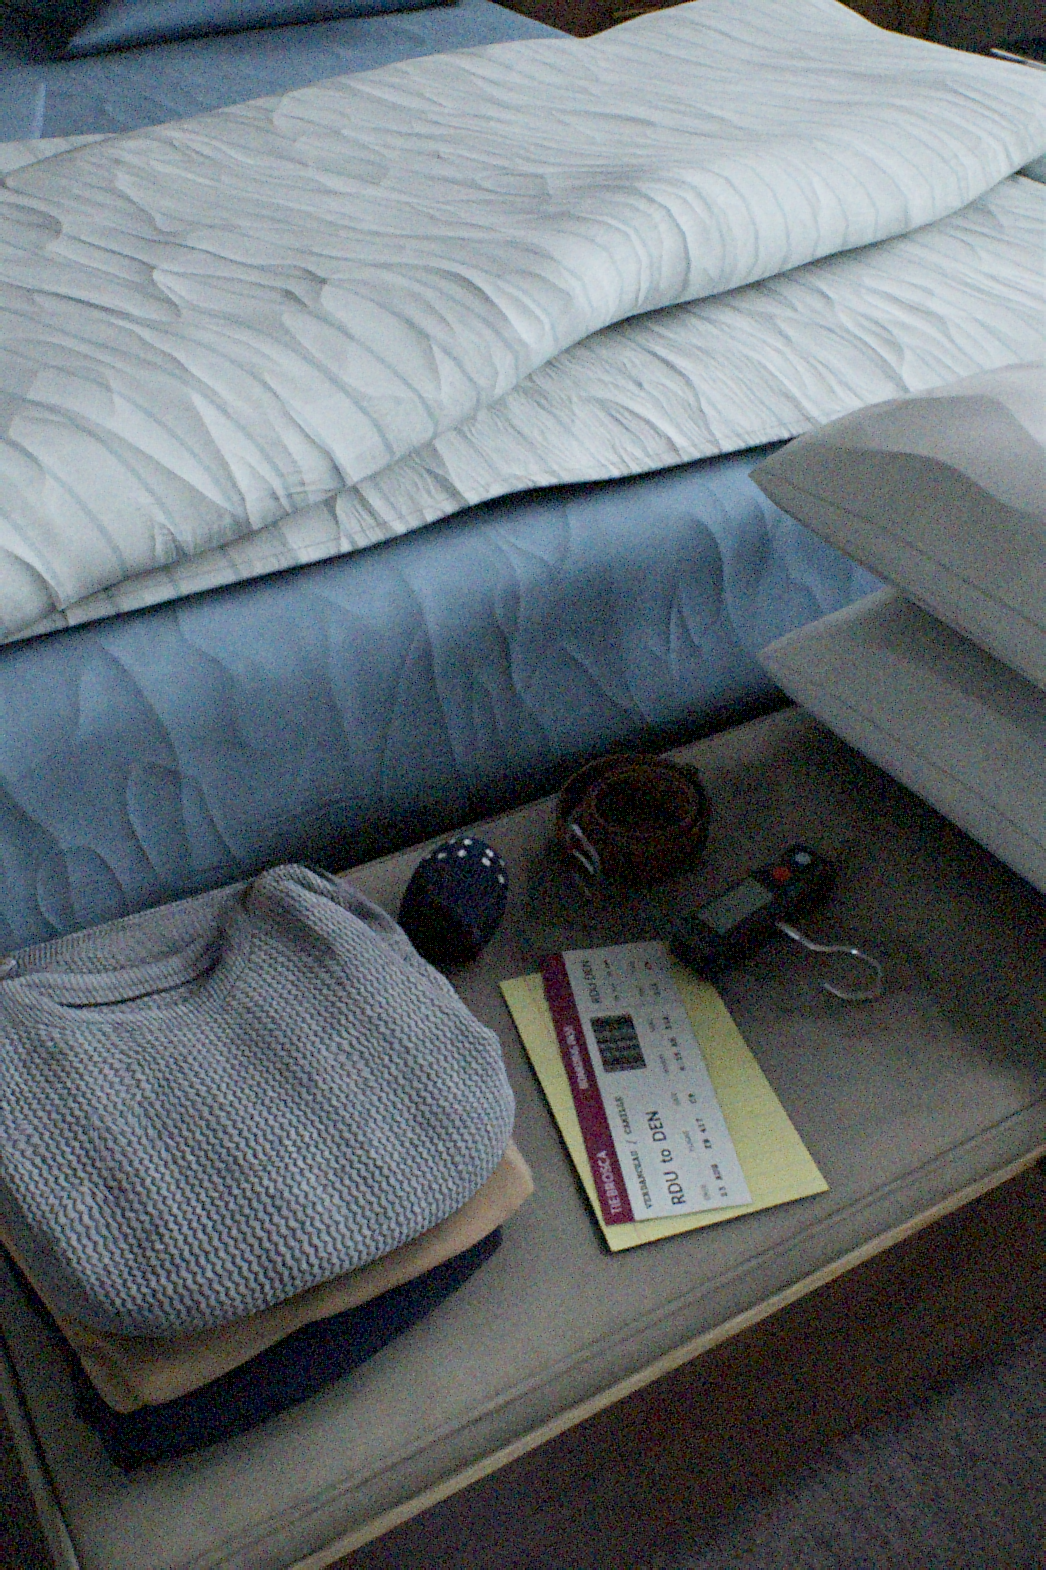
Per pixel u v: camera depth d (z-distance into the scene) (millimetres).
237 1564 680
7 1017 772
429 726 1142
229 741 1058
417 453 1139
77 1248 657
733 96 1567
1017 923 983
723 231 1262
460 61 1634
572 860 1004
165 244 1231
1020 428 928
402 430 1067
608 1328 762
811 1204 815
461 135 1461
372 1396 728
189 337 1069
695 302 1379
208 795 1074
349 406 1050
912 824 1060
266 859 1126
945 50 1694
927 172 1450
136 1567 668
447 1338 751
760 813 1065
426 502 1096
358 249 1201
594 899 981
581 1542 900
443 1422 724
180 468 974
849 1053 894
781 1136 843
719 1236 798
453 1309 764
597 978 935
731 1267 790
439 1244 712
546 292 1133
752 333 1322
